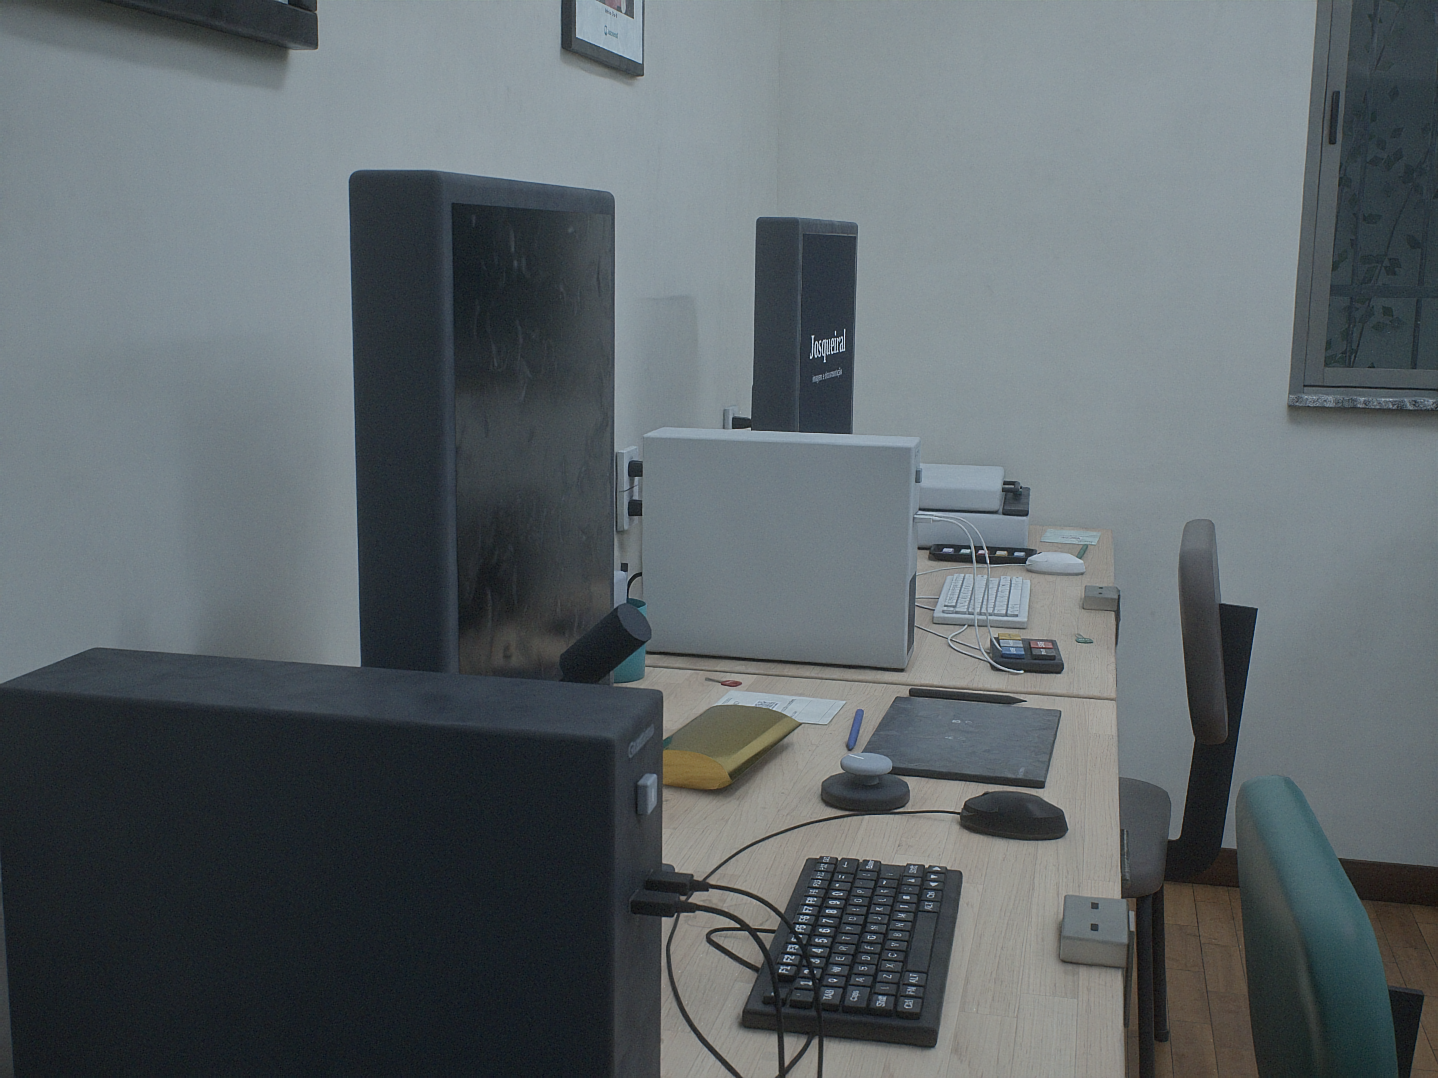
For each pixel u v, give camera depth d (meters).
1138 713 3.374
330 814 0.864
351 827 0.862
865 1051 1.126
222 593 1.294
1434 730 3.250
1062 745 1.834
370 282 1.049
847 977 1.197
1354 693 3.272
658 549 2.189
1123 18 3.159
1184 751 3.366
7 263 1.020
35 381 1.053
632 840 0.865
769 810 1.607
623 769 0.841
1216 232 3.186
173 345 1.207
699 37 2.675
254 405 1.327
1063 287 3.267
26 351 1.043
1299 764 3.319
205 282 1.245
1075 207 3.237
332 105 1.433
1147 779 3.393
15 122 1.021
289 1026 0.891
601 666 0.969
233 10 1.215
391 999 0.874
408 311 1.046
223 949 0.892
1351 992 0.959
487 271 1.112
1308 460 3.218
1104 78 3.185
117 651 0.980
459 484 1.085
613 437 1.406
